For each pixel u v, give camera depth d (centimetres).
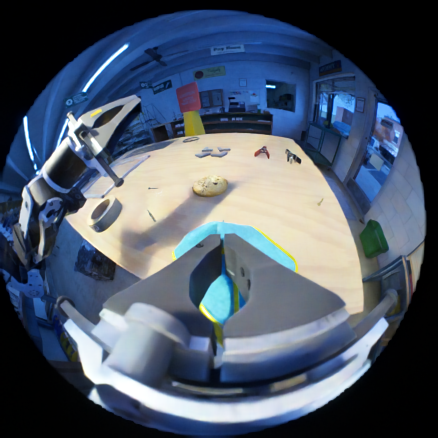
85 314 68.4
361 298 6.9
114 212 24.8
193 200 25.1
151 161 47.7
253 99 264.8
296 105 224.2
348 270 10.7
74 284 92.5
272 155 35.9
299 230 17.2
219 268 8.1
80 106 126.2
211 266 7.3
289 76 144.6
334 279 10.9
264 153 37.4
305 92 167.5
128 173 44.3
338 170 155.9
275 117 294.3
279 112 273.1
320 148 198.0
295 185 24.4
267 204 21.7
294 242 16.1
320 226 16.8
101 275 85.8
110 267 101.4
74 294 82.7
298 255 14.8
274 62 118.9
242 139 51.0
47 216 6.5
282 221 18.8
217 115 223.1
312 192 22.3
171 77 231.9
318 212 18.7
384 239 44.2
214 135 62.2
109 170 10.1
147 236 20.8
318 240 15.4
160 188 30.4
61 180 6.6
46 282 62.4
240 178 28.1
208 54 116.7
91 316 68.7
